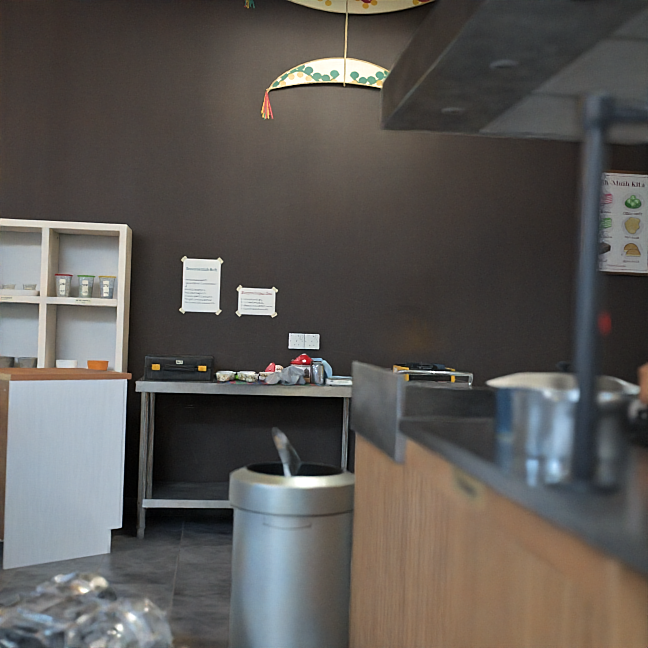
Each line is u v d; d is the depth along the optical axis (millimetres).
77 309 5202
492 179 5489
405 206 5428
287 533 2757
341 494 2802
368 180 5403
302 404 5361
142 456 4682
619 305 5582
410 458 2068
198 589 3823
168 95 5268
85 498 4285
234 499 2849
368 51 5400
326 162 5374
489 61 2102
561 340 5541
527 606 1283
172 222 5272
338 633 2836
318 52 5366
